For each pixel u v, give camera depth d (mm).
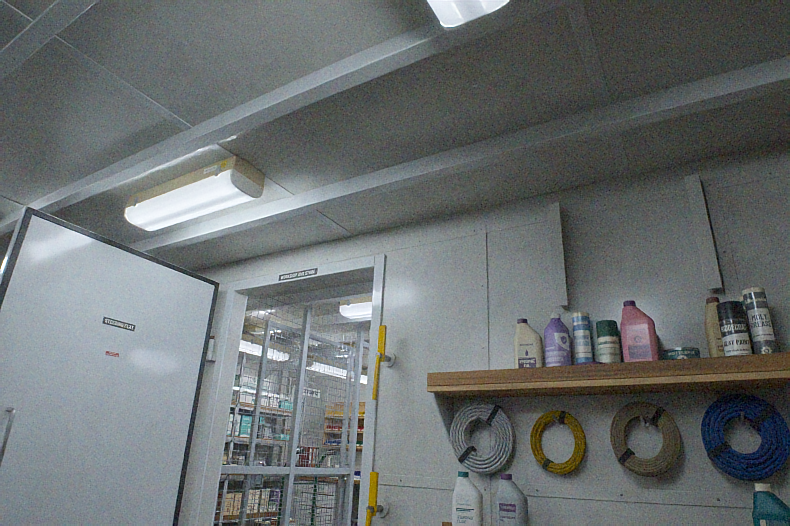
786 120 1401
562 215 1806
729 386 1298
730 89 1228
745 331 1264
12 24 1203
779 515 1104
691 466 1348
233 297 2614
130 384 2092
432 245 2067
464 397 1743
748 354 1240
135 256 2203
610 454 1465
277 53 1276
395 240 2179
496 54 1244
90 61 1317
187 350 2365
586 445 1508
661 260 1577
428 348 1912
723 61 1213
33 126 1612
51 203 1971
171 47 1268
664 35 1153
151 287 2250
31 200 2128
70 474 1826
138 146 1704
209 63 1318
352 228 2249
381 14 1147
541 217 1848
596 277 1668
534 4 1007
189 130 1591
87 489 1870
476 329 1834
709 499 1298
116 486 1969
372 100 1432
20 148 1741
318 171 1809
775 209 1451
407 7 1125
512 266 1845
